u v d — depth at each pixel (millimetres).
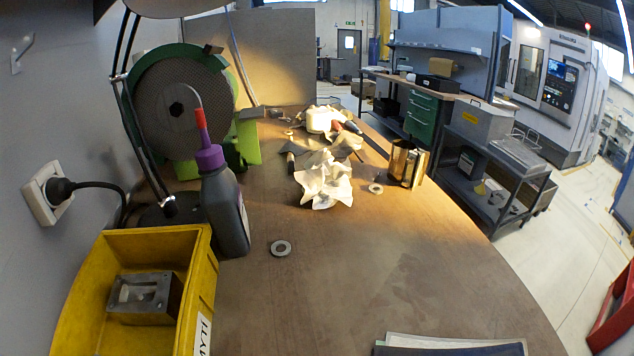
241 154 430
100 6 189
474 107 1323
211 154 231
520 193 1510
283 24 844
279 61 943
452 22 1797
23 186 106
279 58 935
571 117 1832
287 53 929
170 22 558
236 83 537
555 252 1109
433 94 1674
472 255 284
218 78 306
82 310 144
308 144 616
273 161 546
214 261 272
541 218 1473
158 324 194
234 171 493
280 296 254
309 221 367
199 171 248
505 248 1276
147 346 170
